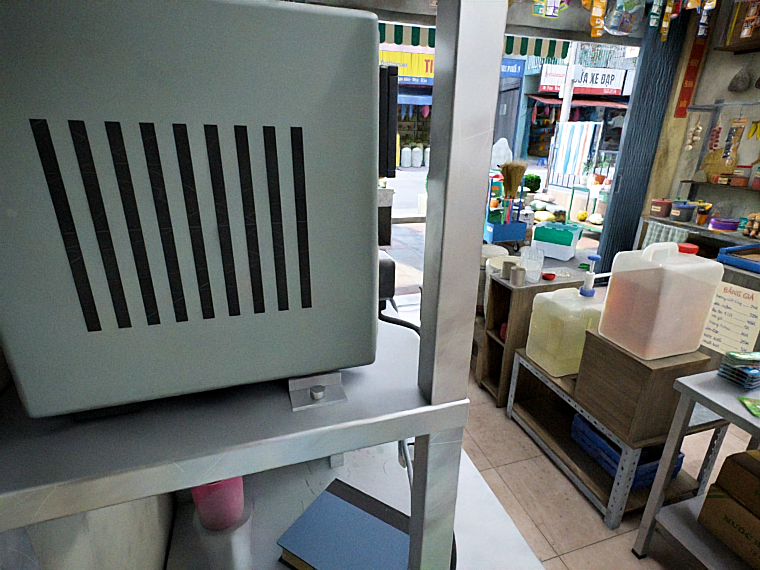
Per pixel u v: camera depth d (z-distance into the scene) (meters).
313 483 0.866
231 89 0.237
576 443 2.031
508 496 1.827
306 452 0.284
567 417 2.212
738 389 1.295
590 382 1.709
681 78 3.771
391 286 0.378
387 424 0.298
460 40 0.224
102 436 0.272
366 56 0.253
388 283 0.376
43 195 0.226
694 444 2.166
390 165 0.306
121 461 0.253
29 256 0.234
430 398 0.309
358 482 0.870
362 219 0.288
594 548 1.614
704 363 1.521
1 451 0.259
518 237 5.319
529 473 1.951
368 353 0.328
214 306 0.276
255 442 0.270
